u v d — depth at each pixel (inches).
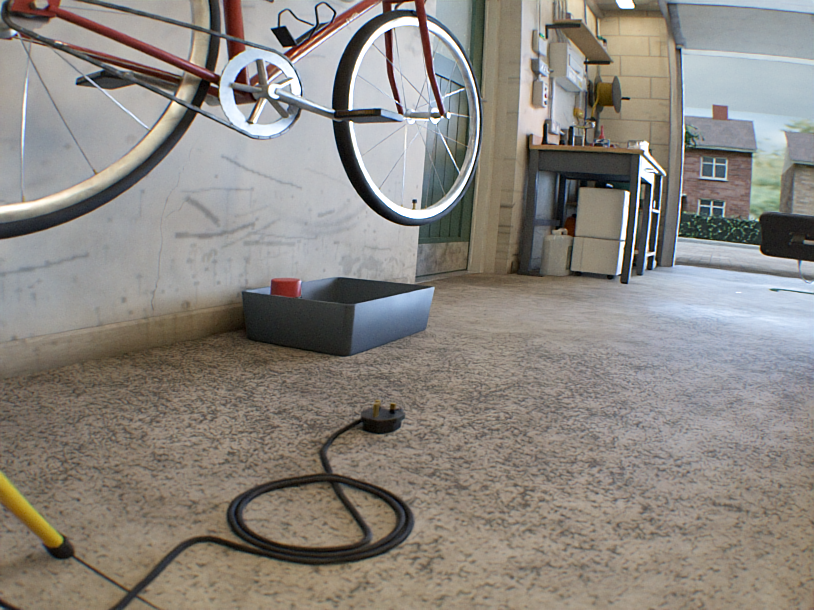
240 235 49.57
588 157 103.08
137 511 18.73
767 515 19.18
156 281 42.61
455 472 24.50
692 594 14.35
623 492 22.36
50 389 31.06
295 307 44.31
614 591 15.02
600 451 27.01
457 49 55.09
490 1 96.56
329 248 61.08
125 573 14.58
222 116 44.33
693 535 18.26
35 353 33.90
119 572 14.57
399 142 68.57
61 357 35.80
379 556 17.37
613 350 49.43
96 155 35.31
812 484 21.57
